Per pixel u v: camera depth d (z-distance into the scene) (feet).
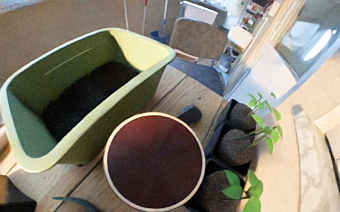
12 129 0.177
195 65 3.165
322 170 0.188
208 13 3.998
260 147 0.709
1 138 0.277
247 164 0.492
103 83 0.692
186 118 0.715
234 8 15.256
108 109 0.319
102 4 2.680
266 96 1.419
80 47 0.562
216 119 0.818
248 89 2.419
